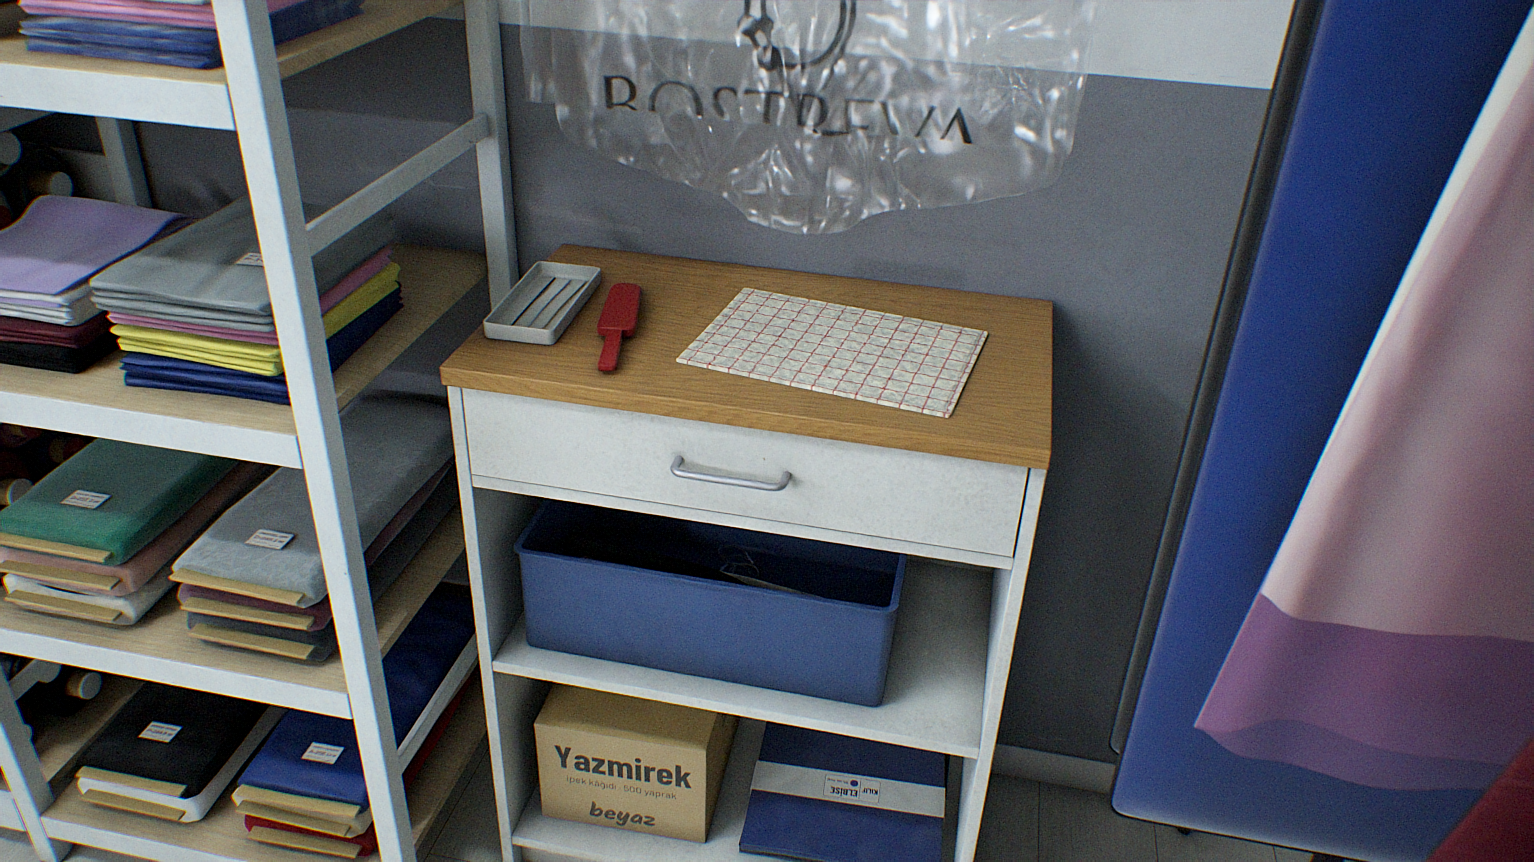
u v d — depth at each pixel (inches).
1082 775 78.52
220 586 57.22
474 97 61.88
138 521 59.77
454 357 54.15
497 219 65.20
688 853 69.32
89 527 58.95
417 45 63.08
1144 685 44.73
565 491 56.07
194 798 68.10
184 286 50.27
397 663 73.92
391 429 69.31
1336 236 34.02
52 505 60.57
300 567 57.74
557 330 55.66
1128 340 62.85
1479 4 30.18
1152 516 67.87
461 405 54.75
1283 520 38.75
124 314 51.79
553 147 64.34
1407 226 33.22
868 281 63.45
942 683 62.65
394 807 61.53
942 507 51.82
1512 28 30.25
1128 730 46.04
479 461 56.07
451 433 69.50
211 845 67.57
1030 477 50.22
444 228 68.32
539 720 67.43
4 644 61.44
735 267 64.46
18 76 44.08
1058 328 63.35
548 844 69.63
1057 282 62.08
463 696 78.63
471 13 59.64
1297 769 43.64
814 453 51.83
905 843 68.97
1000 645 55.04
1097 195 59.36
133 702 71.63
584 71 61.82
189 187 70.64
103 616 60.15
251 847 67.55
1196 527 40.59
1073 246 60.93
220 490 65.95
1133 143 57.72
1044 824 76.49
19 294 52.76
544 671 62.45
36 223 58.91
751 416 51.11
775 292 61.76
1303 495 38.15
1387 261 33.84
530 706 70.16
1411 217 33.07
